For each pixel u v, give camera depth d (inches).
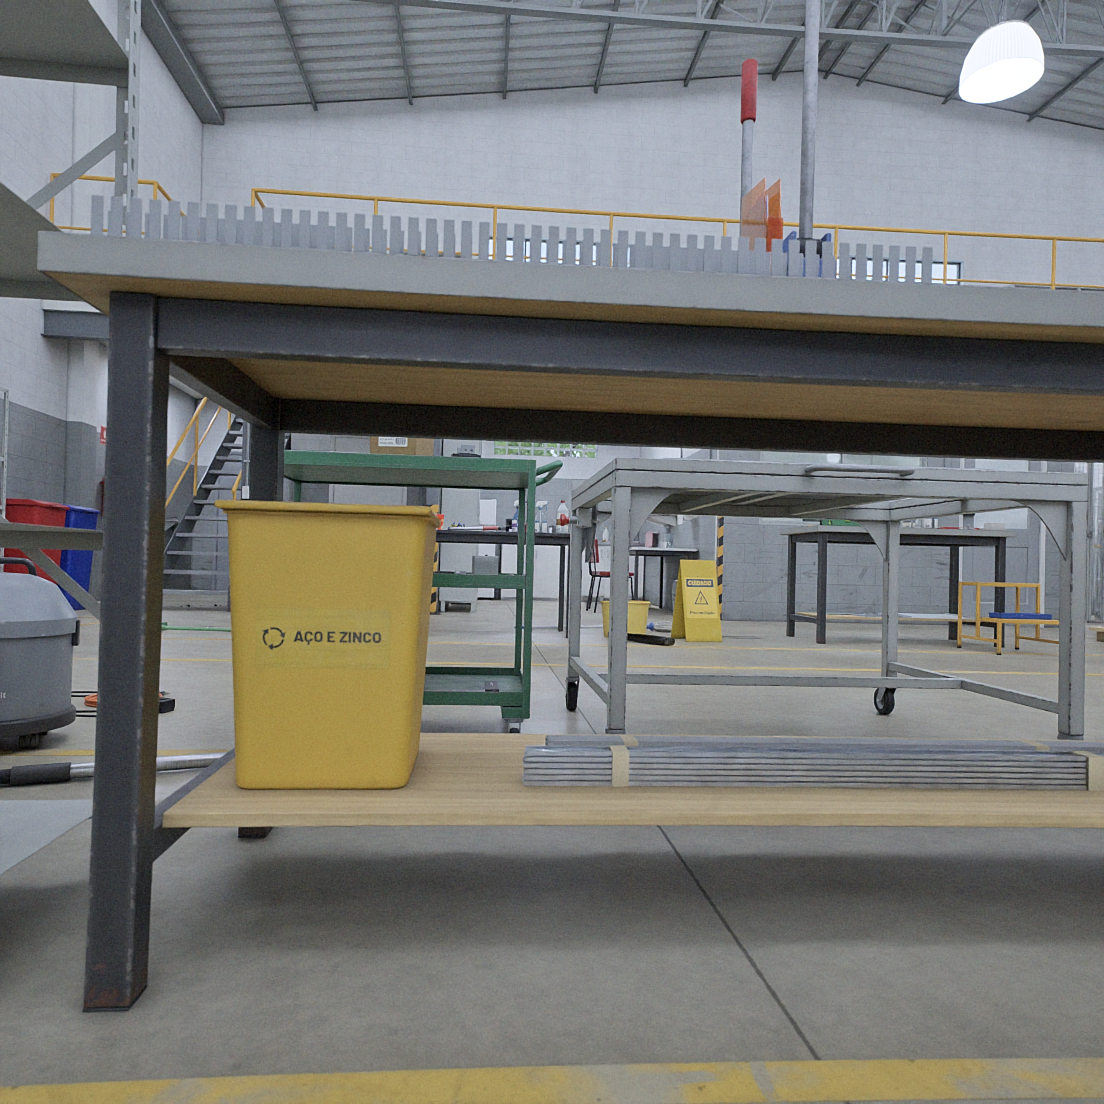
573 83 466.13
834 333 38.13
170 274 33.31
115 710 34.82
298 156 456.80
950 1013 36.24
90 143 316.00
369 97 457.57
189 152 434.05
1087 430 62.25
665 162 474.57
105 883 34.71
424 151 462.79
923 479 75.93
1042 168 494.05
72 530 45.77
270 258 33.66
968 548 322.84
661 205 474.09
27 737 79.99
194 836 56.28
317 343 36.10
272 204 455.28
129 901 34.79
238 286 34.06
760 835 59.39
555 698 118.07
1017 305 36.39
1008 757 45.91
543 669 150.77
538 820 39.05
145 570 35.01
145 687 35.23
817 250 49.50
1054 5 409.79
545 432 58.69
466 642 198.90
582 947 41.25
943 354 38.56
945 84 479.97
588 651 185.02
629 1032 33.91
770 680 92.01
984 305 36.27
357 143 459.65
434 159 463.21
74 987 36.58
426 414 57.98
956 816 40.82
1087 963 41.45
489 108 466.21
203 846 54.38
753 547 314.84
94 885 34.67
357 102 459.92
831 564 317.40
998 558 226.16
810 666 167.18
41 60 49.38
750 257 38.55
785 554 315.89
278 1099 29.27
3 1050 31.99
